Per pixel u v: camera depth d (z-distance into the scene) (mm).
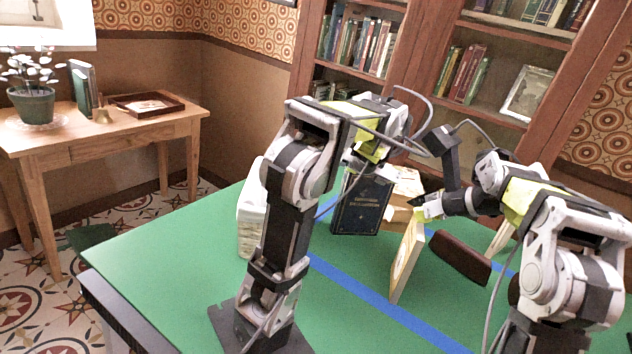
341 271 744
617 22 876
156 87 2024
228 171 2423
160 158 2152
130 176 2131
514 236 1483
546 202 368
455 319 690
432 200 670
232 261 706
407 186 908
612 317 321
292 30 1763
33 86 1388
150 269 646
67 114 1502
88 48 1633
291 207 430
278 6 1763
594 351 690
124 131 1497
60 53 1546
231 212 849
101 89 1764
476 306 734
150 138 1672
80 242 1746
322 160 390
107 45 1699
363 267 770
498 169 504
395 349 601
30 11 1689
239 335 531
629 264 1285
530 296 356
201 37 2128
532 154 1075
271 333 497
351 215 830
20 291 1505
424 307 701
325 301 663
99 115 1486
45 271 1618
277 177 385
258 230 676
